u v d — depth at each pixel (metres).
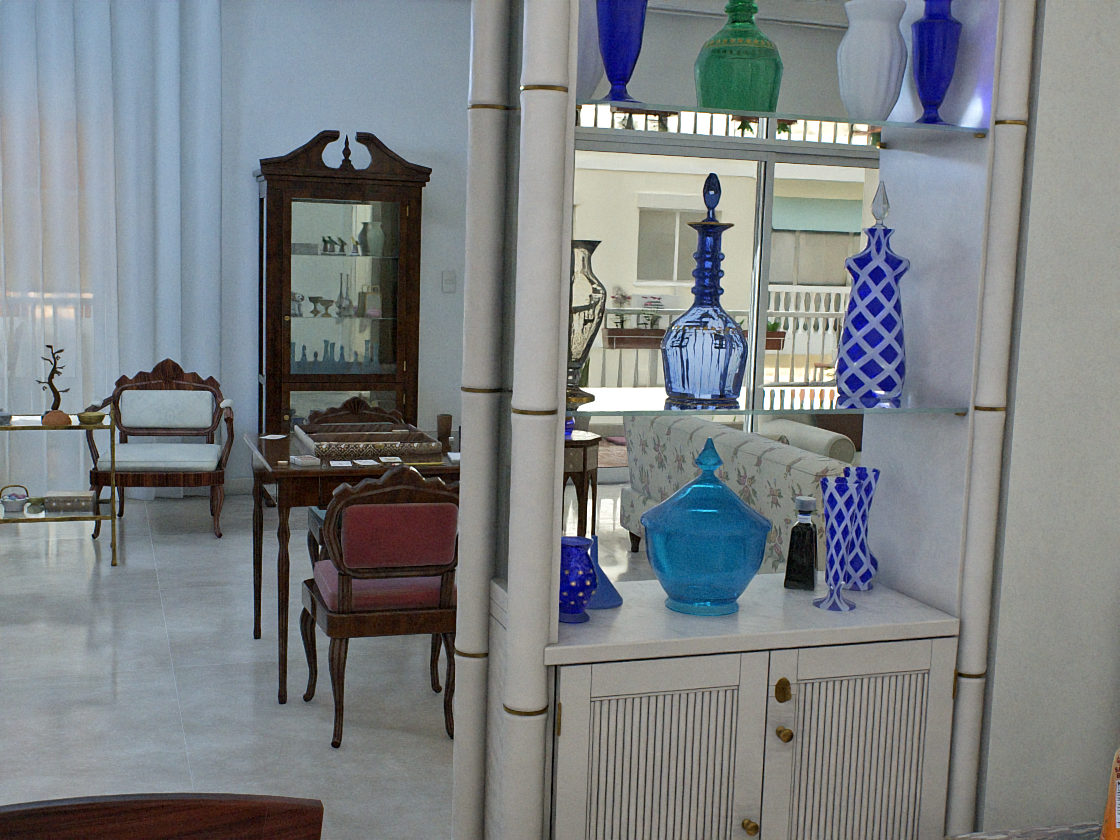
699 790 2.331
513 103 2.402
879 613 2.471
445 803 3.420
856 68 2.521
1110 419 2.499
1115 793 2.078
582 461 6.430
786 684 2.351
